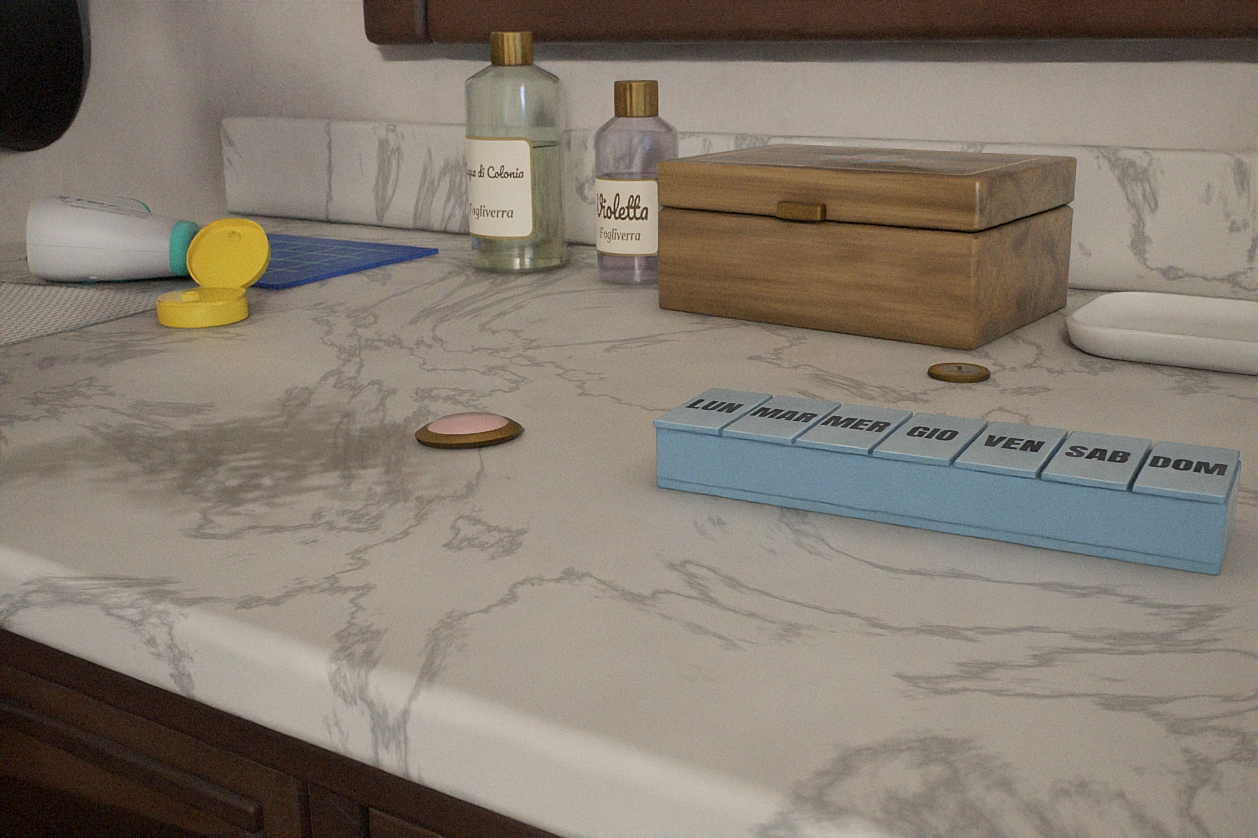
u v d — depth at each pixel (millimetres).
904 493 367
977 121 725
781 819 240
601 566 346
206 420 481
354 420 478
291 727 308
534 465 426
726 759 255
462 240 874
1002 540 358
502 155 733
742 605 322
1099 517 344
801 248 599
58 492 408
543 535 368
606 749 261
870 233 577
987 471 352
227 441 454
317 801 344
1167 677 284
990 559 347
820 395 500
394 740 290
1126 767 250
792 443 377
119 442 456
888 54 743
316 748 319
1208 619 310
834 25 719
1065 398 492
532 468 423
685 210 634
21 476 423
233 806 356
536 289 709
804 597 326
